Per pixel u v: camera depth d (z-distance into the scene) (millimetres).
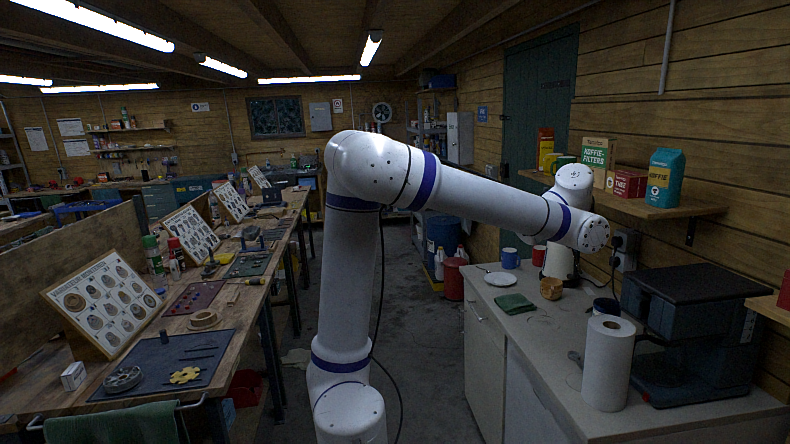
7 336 1307
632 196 1272
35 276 1442
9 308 1324
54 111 5365
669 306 963
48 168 5554
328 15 2641
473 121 3472
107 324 1476
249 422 1922
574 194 1085
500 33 2742
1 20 1828
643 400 1078
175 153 5711
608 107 1620
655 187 1164
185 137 5692
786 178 984
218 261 2210
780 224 1007
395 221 6186
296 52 3213
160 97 5500
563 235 938
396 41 3806
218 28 2854
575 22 1888
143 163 5688
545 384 1172
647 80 1467
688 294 970
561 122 2074
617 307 1386
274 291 3243
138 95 5455
